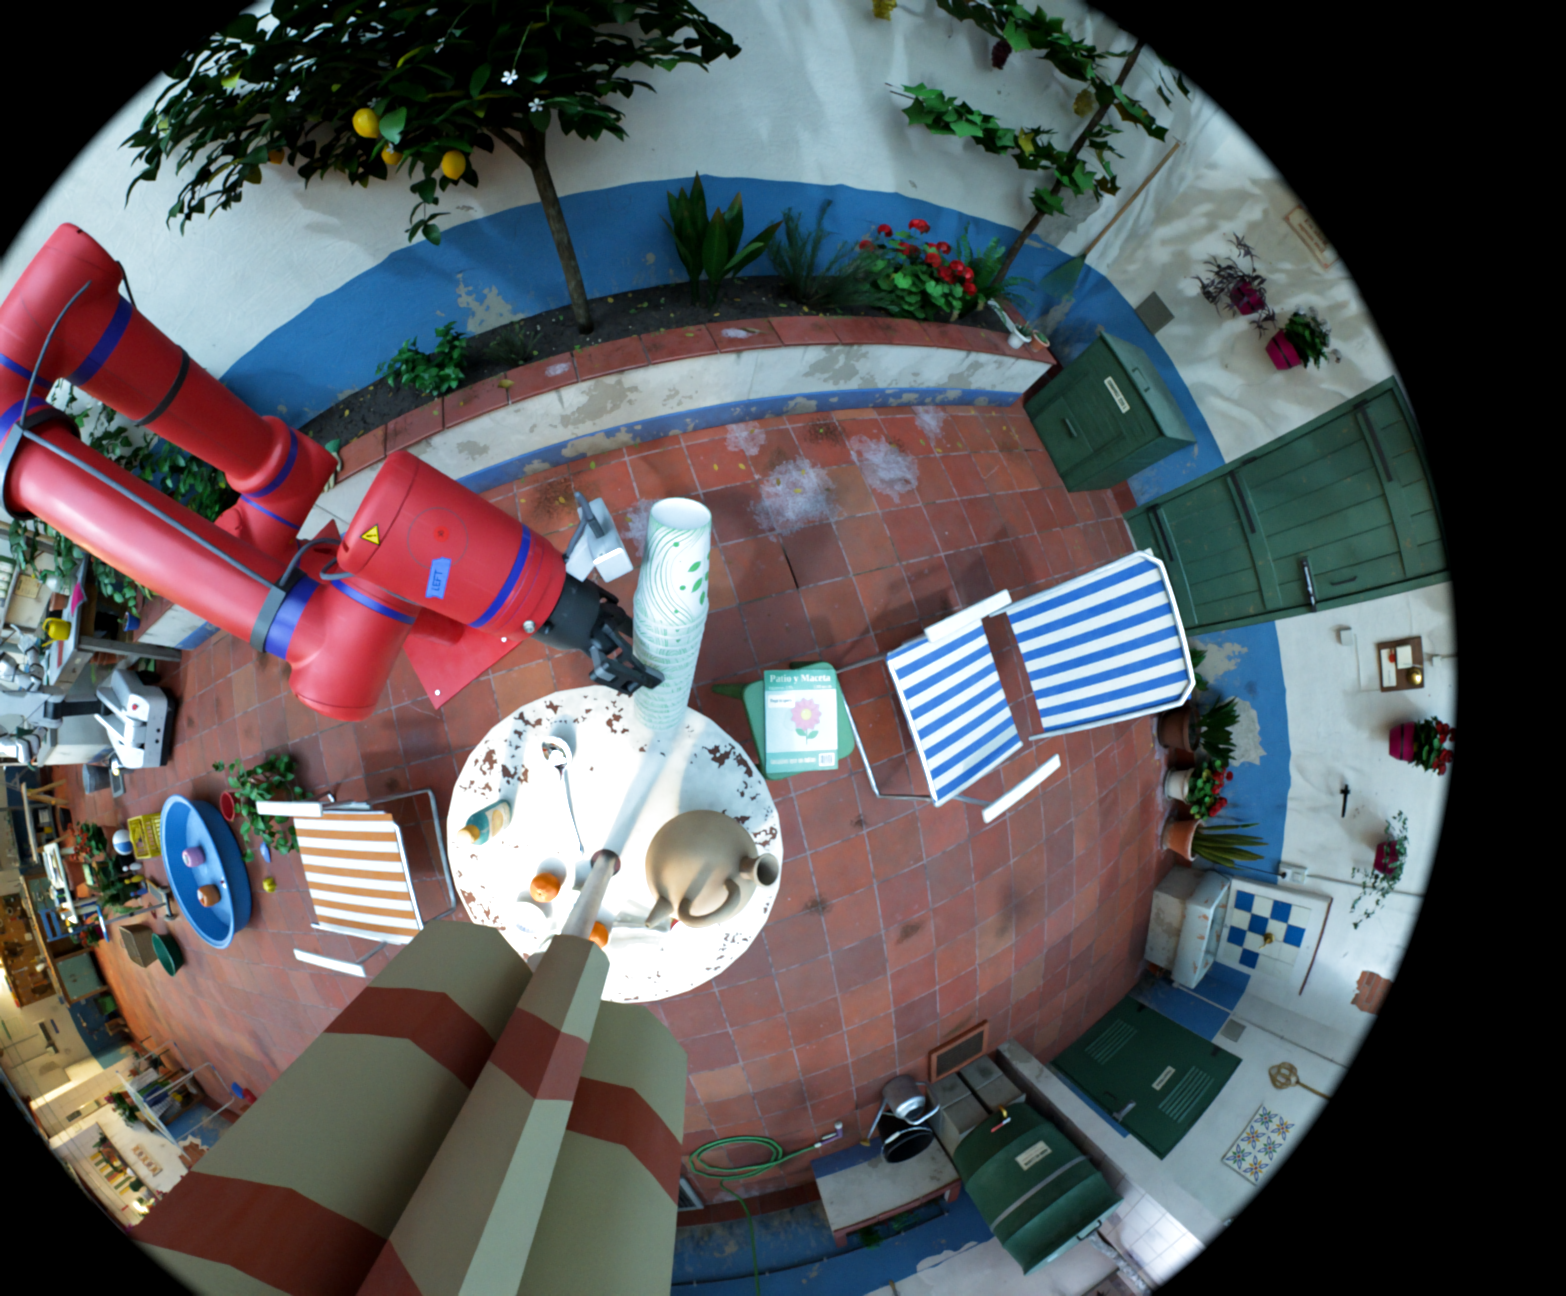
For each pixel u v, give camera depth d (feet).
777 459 5.023
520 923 2.174
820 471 5.007
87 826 3.175
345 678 0.992
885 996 4.285
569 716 2.353
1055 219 2.032
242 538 1.551
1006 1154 1.920
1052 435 4.838
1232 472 2.192
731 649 4.772
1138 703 2.397
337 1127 0.230
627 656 1.322
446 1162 0.242
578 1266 0.176
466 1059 0.547
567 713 2.355
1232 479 2.241
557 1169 0.376
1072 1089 2.898
